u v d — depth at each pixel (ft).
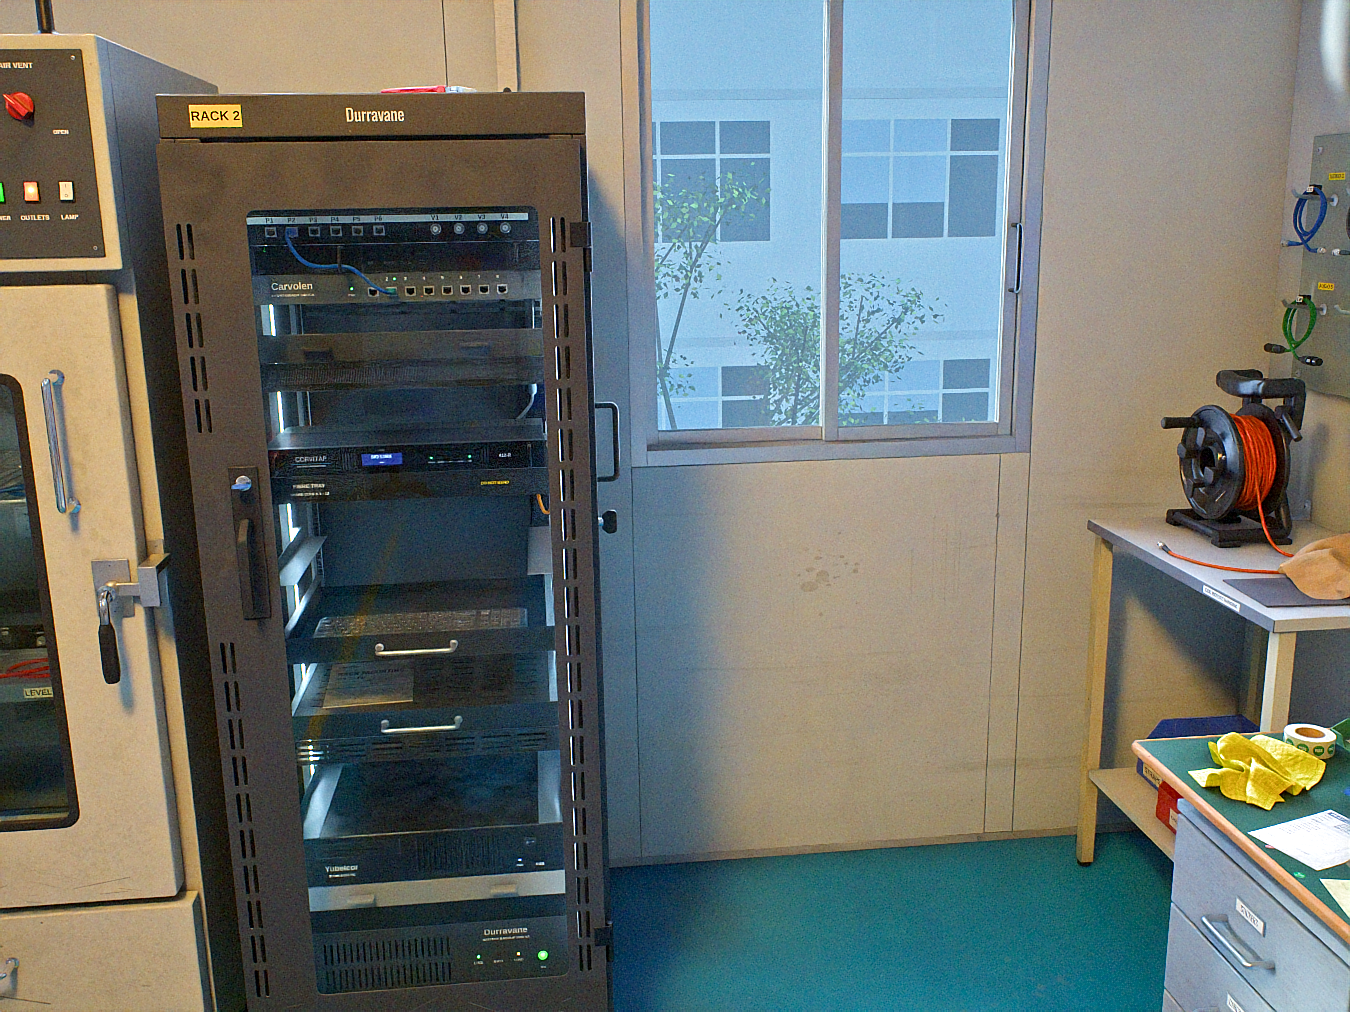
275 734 6.407
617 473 6.668
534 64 8.296
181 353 5.936
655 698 9.398
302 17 8.076
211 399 5.998
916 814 9.859
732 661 9.399
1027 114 8.792
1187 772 5.873
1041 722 9.799
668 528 9.112
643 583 9.185
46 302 5.904
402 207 5.898
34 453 6.053
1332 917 4.672
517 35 8.244
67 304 5.917
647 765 9.512
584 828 6.822
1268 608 6.975
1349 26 8.271
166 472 6.481
